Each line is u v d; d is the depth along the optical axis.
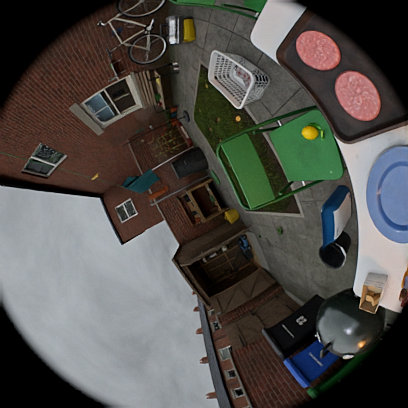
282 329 1.067
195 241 3.655
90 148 2.865
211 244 3.067
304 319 1.008
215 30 0.507
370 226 0.137
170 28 0.515
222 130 1.860
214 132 2.049
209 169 3.590
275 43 0.108
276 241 2.029
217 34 0.550
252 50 0.525
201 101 1.777
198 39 0.749
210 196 3.776
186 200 3.640
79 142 2.330
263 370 0.756
